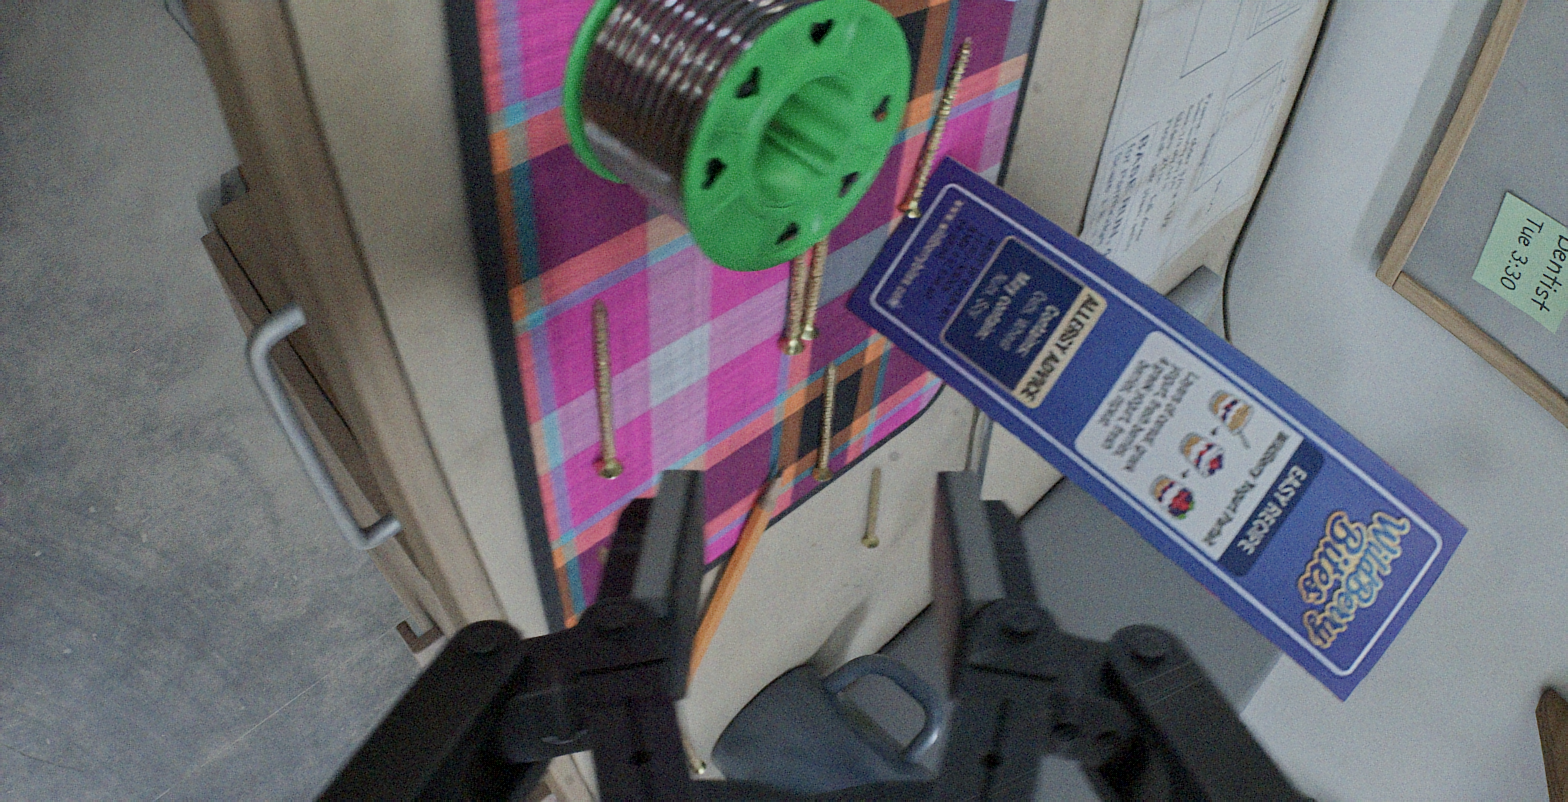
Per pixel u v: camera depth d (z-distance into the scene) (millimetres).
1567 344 535
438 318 209
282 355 706
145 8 697
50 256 756
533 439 254
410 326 204
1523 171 506
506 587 290
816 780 489
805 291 306
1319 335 730
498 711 130
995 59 302
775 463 362
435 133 179
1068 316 290
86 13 654
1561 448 583
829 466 398
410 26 160
